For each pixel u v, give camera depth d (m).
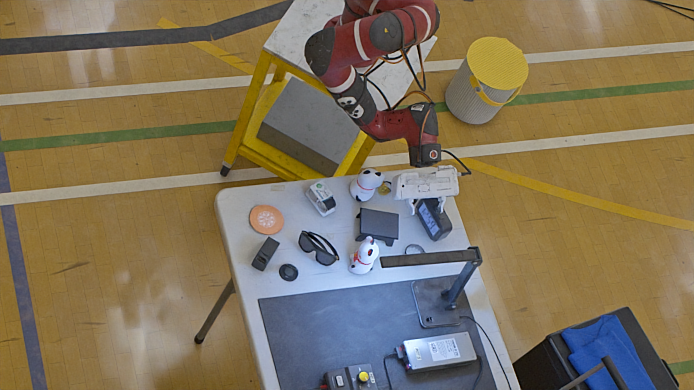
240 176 3.736
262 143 3.541
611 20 4.365
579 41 4.286
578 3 4.367
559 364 3.130
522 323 3.719
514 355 3.663
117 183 3.633
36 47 3.780
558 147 4.053
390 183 2.934
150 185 3.654
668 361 3.771
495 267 3.789
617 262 3.897
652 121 4.193
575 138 4.086
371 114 2.733
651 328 3.812
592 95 4.186
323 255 2.761
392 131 2.786
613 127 4.144
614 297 3.834
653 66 4.309
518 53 3.861
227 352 3.466
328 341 2.709
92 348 3.384
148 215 3.608
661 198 4.051
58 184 3.590
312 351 2.690
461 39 4.174
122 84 3.795
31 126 3.658
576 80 4.203
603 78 4.233
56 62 3.779
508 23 4.253
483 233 3.836
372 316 2.761
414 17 2.540
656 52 4.341
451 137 3.977
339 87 2.595
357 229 2.861
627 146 4.120
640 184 4.059
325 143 3.465
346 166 3.569
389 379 2.693
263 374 2.645
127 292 3.482
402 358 2.718
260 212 2.815
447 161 3.931
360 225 2.808
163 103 3.796
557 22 4.304
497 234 3.846
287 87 3.524
